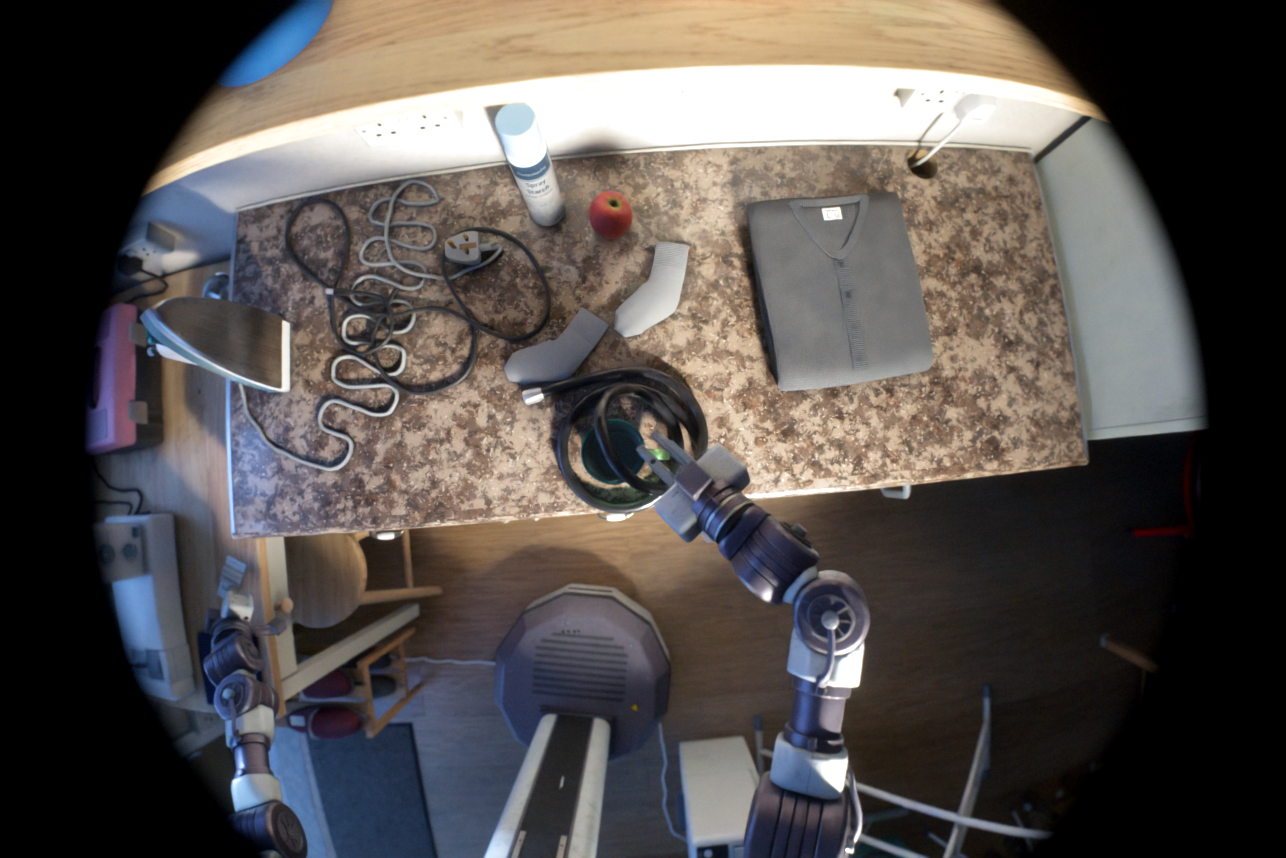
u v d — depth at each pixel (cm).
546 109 68.1
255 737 61.5
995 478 168.6
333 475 76.3
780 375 73.8
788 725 47.5
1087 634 165.6
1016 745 163.0
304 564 121.0
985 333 78.6
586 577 165.5
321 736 122.6
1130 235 64.5
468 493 76.4
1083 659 165.0
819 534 167.0
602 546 166.1
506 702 138.3
